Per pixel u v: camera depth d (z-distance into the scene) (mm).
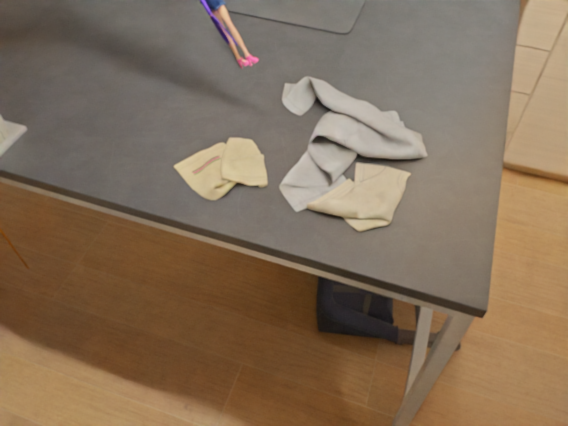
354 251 981
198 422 1578
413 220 1032
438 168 1127
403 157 1128
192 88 1299
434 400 1631
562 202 2172
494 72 1356
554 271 1949
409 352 1732
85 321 1791
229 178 1074
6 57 1373
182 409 1602
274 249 983
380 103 1270
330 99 1252
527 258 1986
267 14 1522
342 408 1610
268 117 1232
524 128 2052
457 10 1555
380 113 1207
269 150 1159
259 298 1855
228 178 1073
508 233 2063
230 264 1949
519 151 2141
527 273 1942
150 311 1818
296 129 1206
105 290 1871
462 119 1234
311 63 1375
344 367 1694
